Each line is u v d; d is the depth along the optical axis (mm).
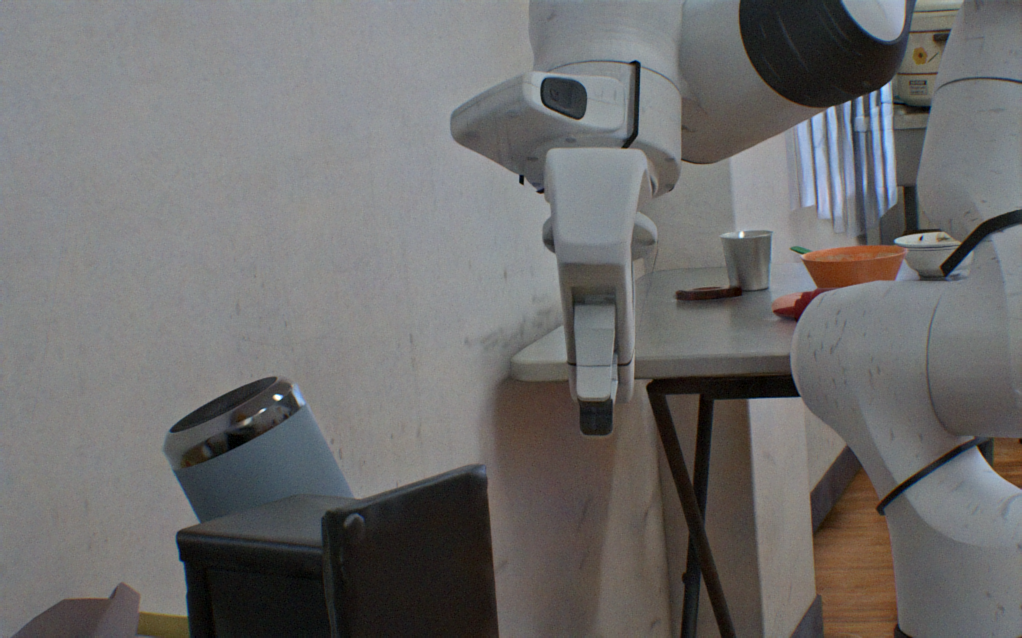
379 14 2688
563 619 3274
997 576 1667
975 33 1733
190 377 2179
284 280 2398
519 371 2974
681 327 3119
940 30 5626
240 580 1093
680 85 1390
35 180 1915
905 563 1699
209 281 2228
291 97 2434
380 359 2647
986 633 1672
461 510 1097
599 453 3482
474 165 2989
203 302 2213
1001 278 1644
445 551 1088
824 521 5130
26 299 1893
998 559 1665
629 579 3613
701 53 1384
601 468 3489
